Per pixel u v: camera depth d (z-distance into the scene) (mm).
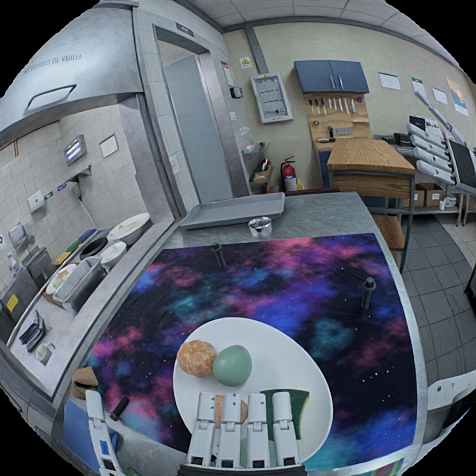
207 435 104
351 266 475
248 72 1918
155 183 825
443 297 1056
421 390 167
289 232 672
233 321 402
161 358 373
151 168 790
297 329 376
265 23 1381
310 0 735
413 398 164
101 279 686
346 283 437
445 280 1165
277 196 897
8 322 807
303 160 2426
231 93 1754
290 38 1507
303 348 338
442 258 1367
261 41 1610
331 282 453
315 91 1695
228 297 494
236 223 803
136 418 244
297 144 2333
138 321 477
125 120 682
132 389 305
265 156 2469
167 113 837
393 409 169
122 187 2330
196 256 675
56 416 177
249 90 2061
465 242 1342
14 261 1322
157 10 497
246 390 284
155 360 370
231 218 780
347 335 330
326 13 993
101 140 2006
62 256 2126
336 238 584
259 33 1532
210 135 1787
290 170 2382
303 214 750
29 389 139
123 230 1011
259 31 1510
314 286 458
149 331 443
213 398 140
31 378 187
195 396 284
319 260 526
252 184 2080
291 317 405
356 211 686
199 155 1915
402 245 1077
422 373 193
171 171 839
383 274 420
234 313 449
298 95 1979
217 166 1945
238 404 136
